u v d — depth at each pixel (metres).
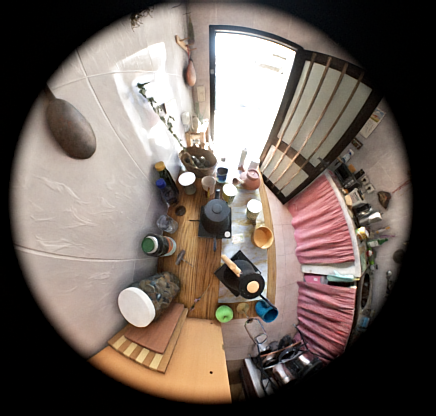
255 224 0.505
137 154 0.272
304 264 0.851
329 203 0.625
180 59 0.251
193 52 0.279
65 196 0.064
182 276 0.381
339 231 0.464
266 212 0.538
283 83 0.492
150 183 0.379
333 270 0.407
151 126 0.304
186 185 0.498
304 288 0.667
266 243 0.437
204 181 0.560
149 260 0.354
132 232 0.273
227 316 0.236
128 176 0.248
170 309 0.252
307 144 0.657
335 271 0.377
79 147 0.073
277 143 0.953
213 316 0.277
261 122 3.439
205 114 0.903
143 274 0.292
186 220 0.522
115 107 0.122
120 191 0.221
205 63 0.387
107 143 0.145
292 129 0.713
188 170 0.654
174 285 0.325
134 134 0.231
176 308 0.267
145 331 0.108
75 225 0.084
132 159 0.253
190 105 0.701
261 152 1.363
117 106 0.126
